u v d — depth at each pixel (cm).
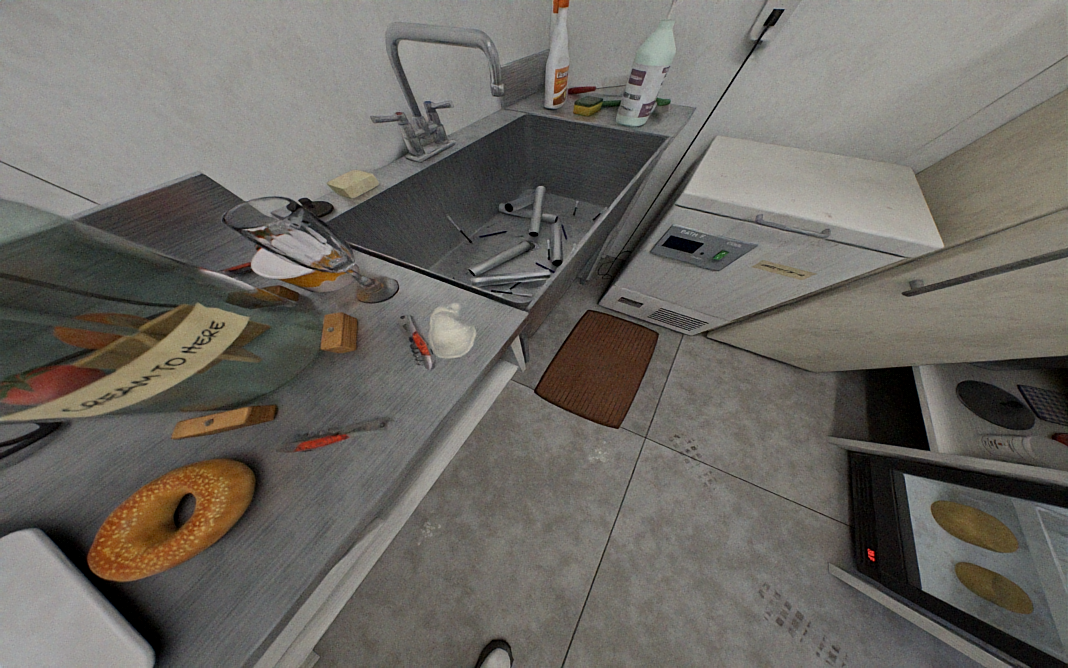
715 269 75.0
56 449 23.1
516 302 33.2
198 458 22.8
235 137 34.9
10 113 23.0
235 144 35.2
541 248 77.6
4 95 22.4
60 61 23.5
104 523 17.7
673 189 102.2
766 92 67.3
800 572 78.3
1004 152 53.3
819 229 53.4
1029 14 45.5
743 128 76.0
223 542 19.6
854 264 57.6
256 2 30.4
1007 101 54.3
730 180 60.3
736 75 60.0
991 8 46.3
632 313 125.8
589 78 79.9
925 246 48.5
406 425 24.5
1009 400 79.8
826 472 93.4
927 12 49.0
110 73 25.7
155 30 26.3
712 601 74.6
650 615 73.0
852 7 51.6
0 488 21.4
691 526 84.3
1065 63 48.2
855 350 87.0
